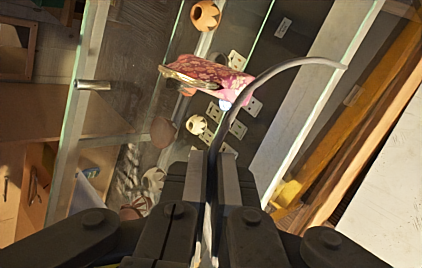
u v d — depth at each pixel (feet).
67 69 7.619
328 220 4.263
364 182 1.528
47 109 6.392
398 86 2.163
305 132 1.210
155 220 0.235
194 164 0.335
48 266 0.185
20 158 5.404
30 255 0.192
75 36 7.305
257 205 0.296
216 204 0.302
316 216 2.995
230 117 0.368
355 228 1.576
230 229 0.234
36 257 0.191
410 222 1.413
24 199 8.339
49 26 6.779
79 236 0.211
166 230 0.226
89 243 0.206
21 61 6.734
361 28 1.010
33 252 0.194
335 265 0.210
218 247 0.289
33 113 6.067
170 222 0.234
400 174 1.422
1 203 5.639
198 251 0.291
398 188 1.433
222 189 0.293
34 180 7.722
